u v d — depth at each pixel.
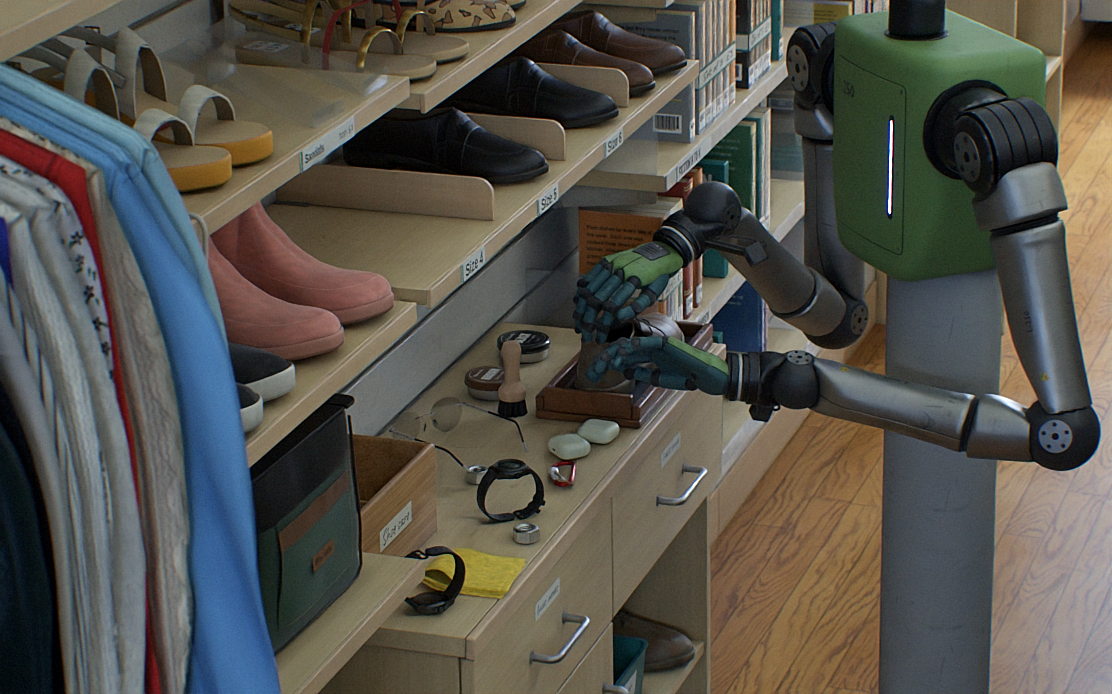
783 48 5.199
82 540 2.081
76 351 2.084
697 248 4.013
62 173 2.135
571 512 3.895
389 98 3.257
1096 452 6.214
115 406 2.128
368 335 3.291
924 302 4.044
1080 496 6.003
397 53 3.460
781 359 3.886
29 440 2.023
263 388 3.080
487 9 3.606
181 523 2.234
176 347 2.216
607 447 4.099
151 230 2.194
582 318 3.956
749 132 5.001
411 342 4.236
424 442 3.810
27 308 2.085
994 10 6.634
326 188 3.715
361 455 3.837
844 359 6.689
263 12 3.499
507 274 4.584
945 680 4.215
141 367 2.200
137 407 2.212
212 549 2.274
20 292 2.081
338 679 3.633
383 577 3.446
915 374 4.082
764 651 5.377
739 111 4.866
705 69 4.712
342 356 3.232
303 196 3.729
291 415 3.090
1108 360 6.709
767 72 5.055
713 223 4.019
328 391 3.175
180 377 2.224
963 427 3.824
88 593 2.096
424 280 3.459
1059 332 3.781
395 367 4.188
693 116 4.676
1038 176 3.760
